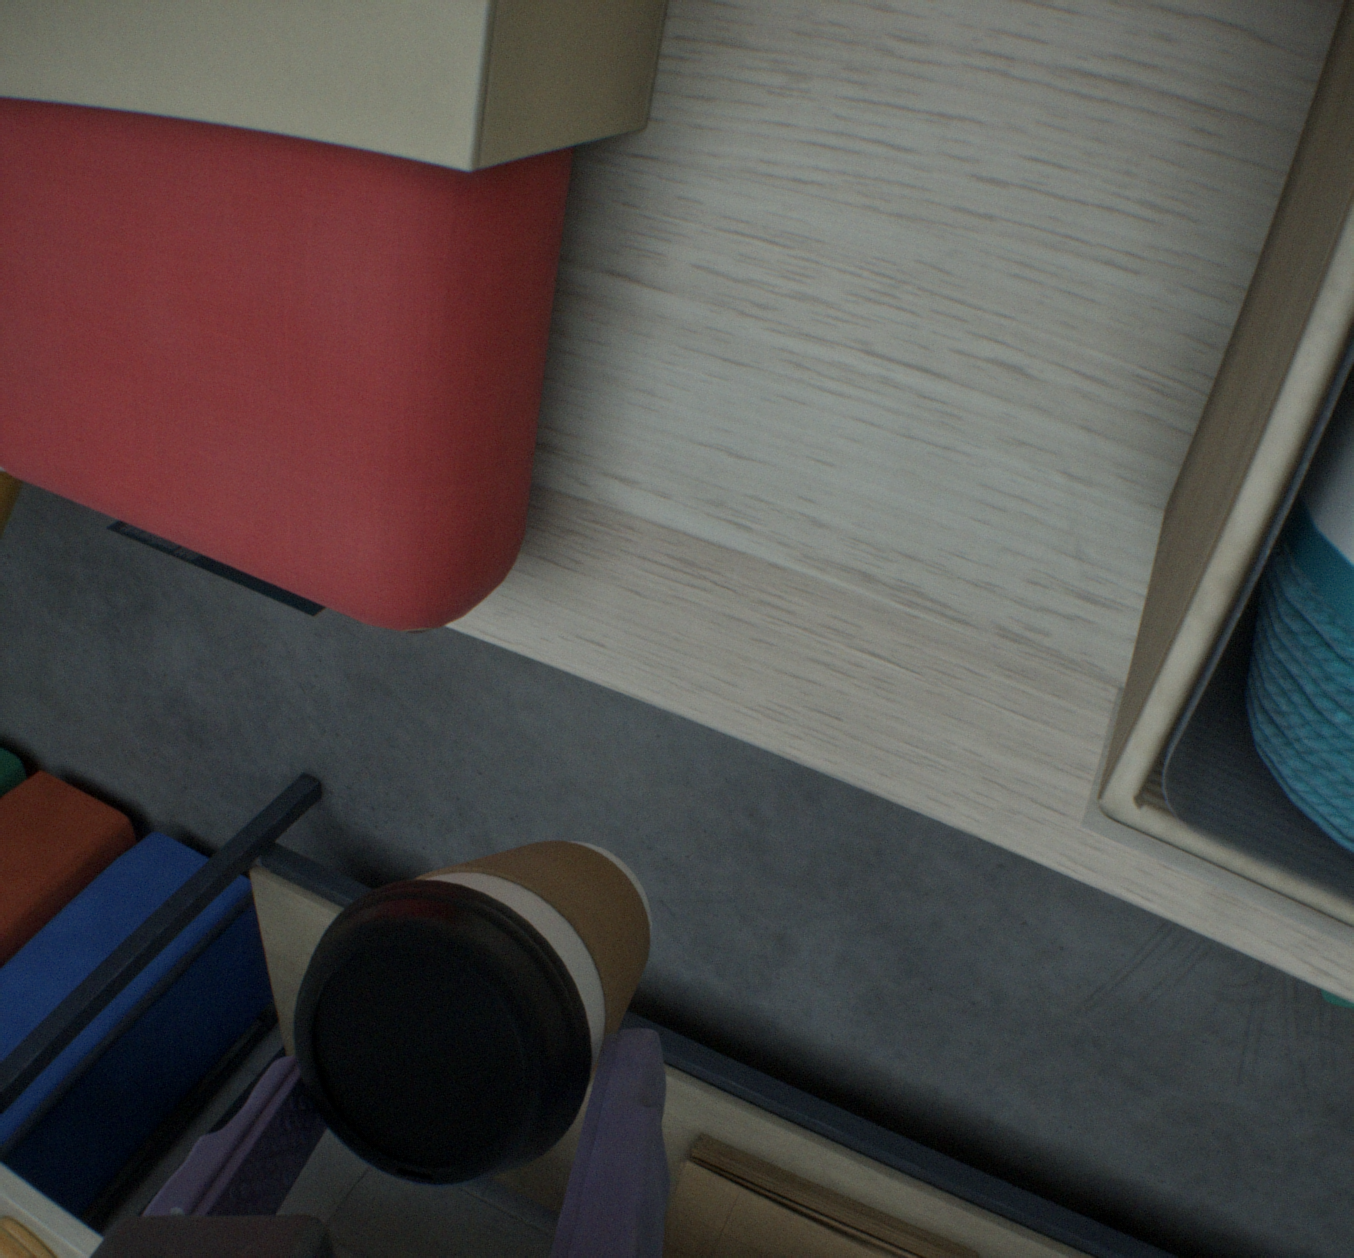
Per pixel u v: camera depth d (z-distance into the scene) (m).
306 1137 0.242
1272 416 0.117
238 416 0.260
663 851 1.702
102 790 2.367
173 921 1.721
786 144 0.225
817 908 1.633
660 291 0.261
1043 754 0.296
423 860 1.982
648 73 0.222
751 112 0.223
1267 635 0.144
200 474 0.278
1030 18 0.186
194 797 2.203
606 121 0.218
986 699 0.293
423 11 0.168
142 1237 0.135
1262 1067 1.434
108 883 2.126
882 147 0.217
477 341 0.236
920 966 1.612
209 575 1.771
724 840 1.632
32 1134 1.771
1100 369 0.227
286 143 0.206
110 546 1.840
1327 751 0.135
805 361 0.257
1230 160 0.186
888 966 1.640
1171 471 0.234
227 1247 0.132
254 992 2.307
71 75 0.203
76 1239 1.297
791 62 0.212
